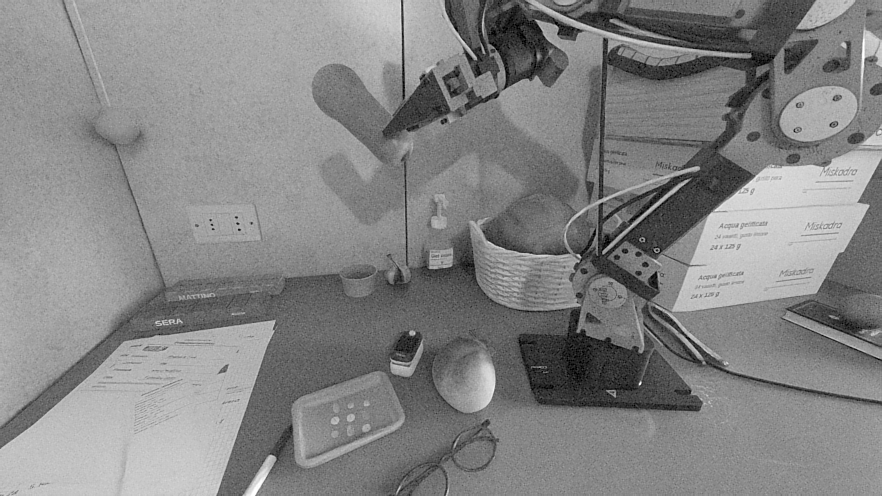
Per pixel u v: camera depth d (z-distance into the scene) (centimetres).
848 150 25.0
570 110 70.3
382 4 54.7
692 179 29.5
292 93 56.4
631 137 59.4
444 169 68.3
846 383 44.3
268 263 66.6
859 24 22.5
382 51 57.3
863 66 23.1
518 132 69.2
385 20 55.7
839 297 67.2
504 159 70.8
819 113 24.5
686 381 43.7
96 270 48.2
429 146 65.7
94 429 34.2
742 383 43.7
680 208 31.3
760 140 27.3
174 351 45.5
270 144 58.5
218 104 54.4
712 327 55.7
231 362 44.1
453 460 31.1
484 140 68.1
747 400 41.0
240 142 57.2
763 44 24.5
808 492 30.8
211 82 53.0
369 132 32.8
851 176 57.7
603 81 30.7
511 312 58.2
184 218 59.6
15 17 39.3
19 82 39.2
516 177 73.2
